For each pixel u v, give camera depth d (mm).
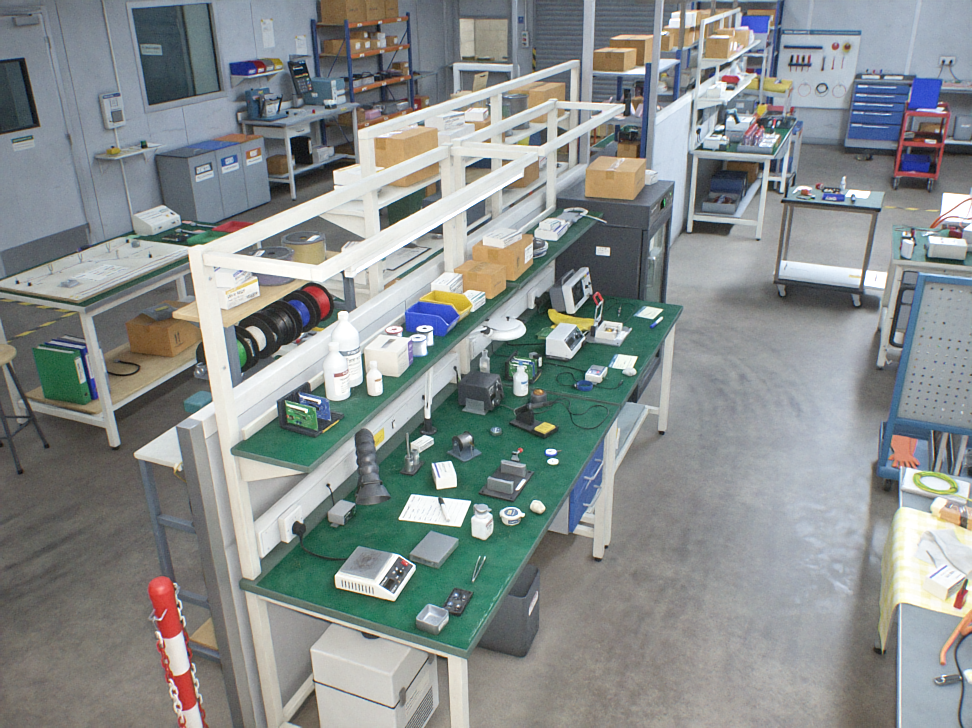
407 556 2665
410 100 12075
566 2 12754
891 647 3329
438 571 2597
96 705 3131
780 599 3587
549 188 4521
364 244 2199
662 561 3824
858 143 11417
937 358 3900
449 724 3027
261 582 2564
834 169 10715
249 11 9482
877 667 3237
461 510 2882
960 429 3964
